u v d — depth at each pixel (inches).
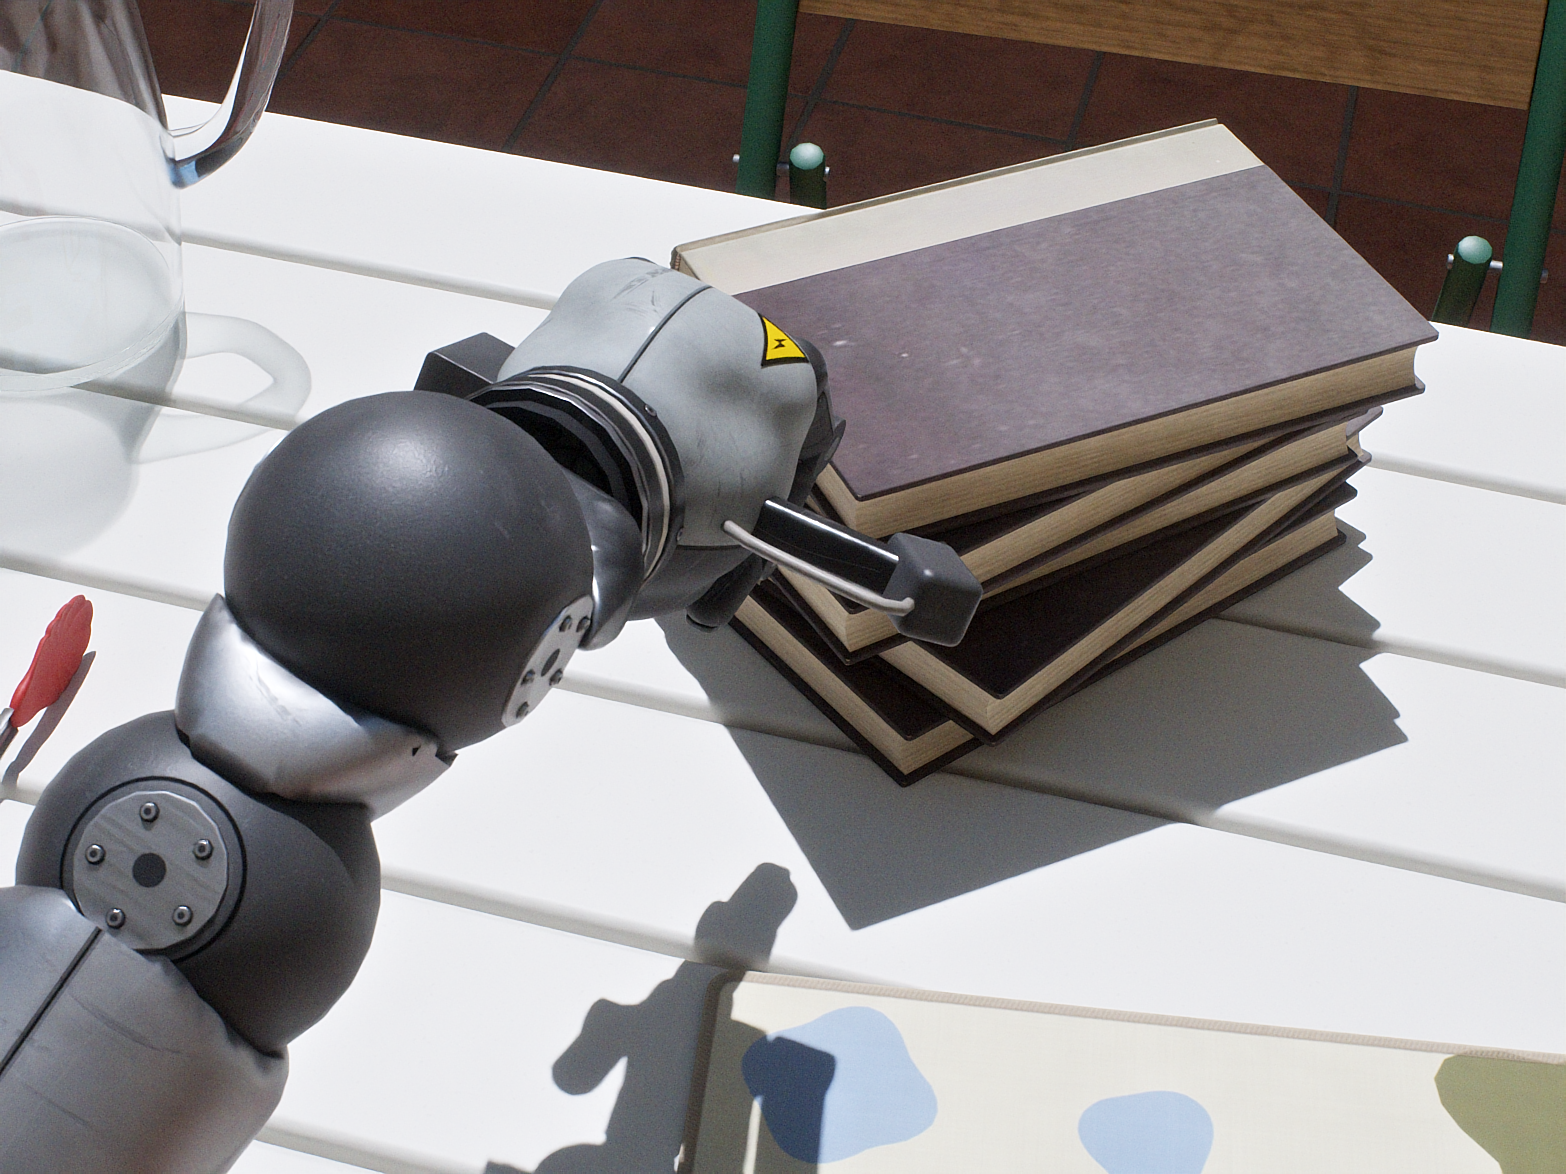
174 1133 19.95
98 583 36.42
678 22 101.56
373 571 20.24
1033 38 54.63
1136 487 33.33
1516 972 31.91
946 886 32.66
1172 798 33.89
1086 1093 30.26
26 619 35.59
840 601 32.14
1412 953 32.08
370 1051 30.51
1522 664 35.95
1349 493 36.91
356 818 21.08
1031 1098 30.18
